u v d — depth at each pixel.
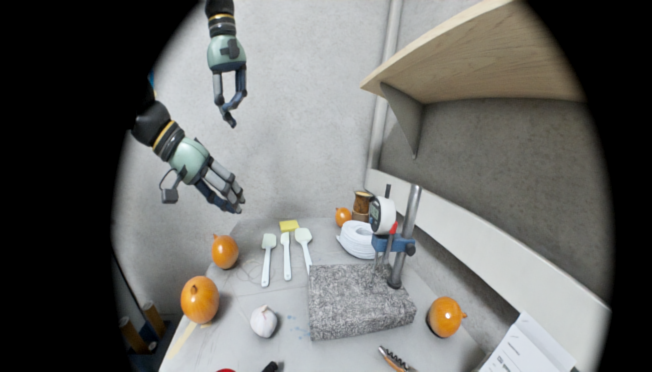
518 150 0.246
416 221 0.522
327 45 0.532
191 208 0.537
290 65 0.514
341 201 0.881
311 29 0.475
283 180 0.709
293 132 0.642
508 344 0.161
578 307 0.132
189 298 0.184
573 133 0.140
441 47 0.205
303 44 0.494
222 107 0.230
